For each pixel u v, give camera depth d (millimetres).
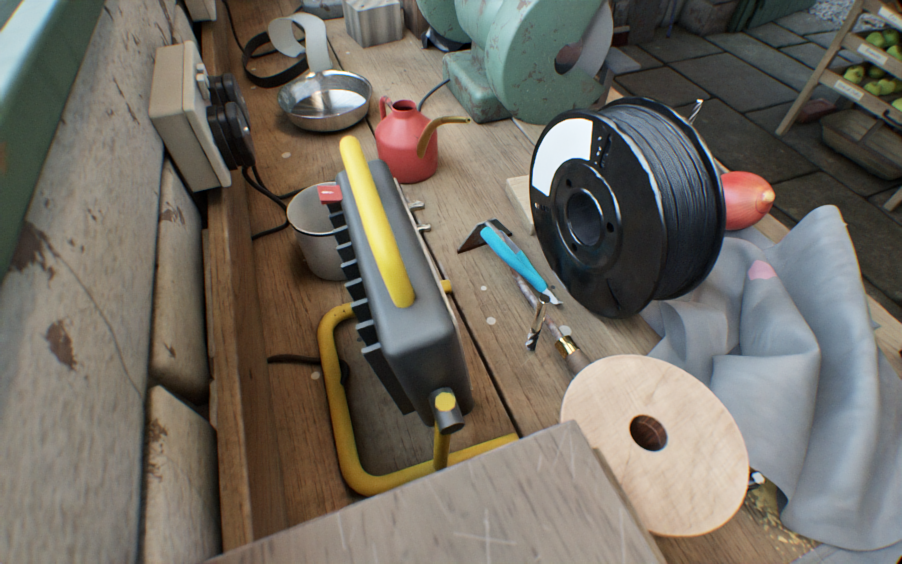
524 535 156
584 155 373
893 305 1525
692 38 2962
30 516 134
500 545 154
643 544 153
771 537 325
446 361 233
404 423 386
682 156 326
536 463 172
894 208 1828
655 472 220
